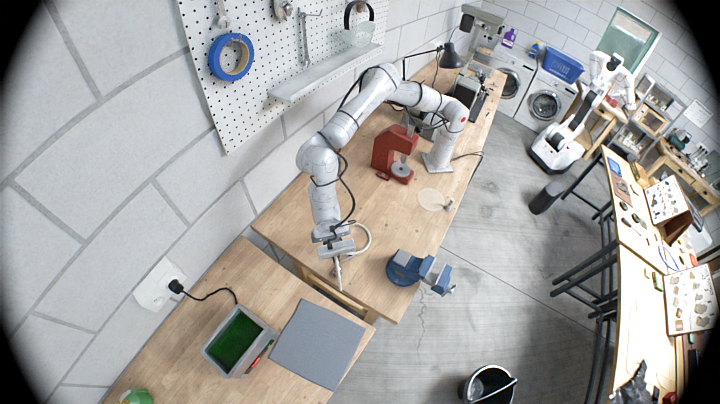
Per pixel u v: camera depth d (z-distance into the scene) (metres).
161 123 0.451
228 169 0.718
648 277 0.937
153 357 0.610
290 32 0.607
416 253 0.921
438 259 1.884
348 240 0.619
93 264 0.400
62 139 0.263
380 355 1.467
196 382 0.595
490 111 1.540
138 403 0.462
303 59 0.716
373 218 0.998
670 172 2.218
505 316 1.620
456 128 0.964
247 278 0.824
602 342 1.423
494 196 2.283
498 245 1.974
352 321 0.767
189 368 0.617
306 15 0.581
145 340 0.629
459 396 1.265
